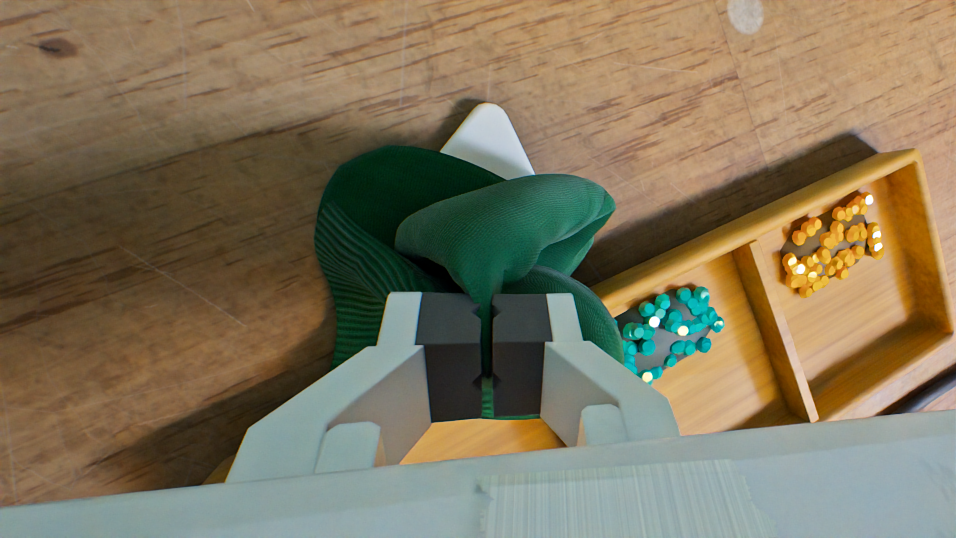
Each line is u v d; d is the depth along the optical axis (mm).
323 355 149
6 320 121
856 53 210
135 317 130
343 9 138
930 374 262
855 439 78
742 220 191
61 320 125
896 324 239
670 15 176
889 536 65
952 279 257
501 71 156
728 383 205
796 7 195
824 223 208
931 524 69
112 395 131
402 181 144
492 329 97
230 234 136
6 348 122
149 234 129
